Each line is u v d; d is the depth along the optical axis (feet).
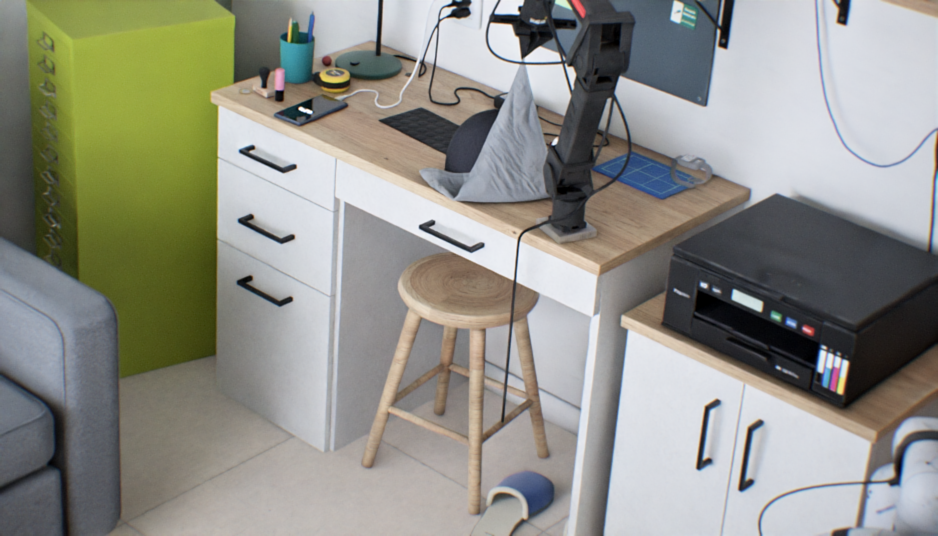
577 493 11.814
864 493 10.556
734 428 11.025
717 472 11.218
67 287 11.340
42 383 11.255
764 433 10.879
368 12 14.041
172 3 13.511
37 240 14.241
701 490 11.350
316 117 12.640
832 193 11.664
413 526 12.654
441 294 12.574
